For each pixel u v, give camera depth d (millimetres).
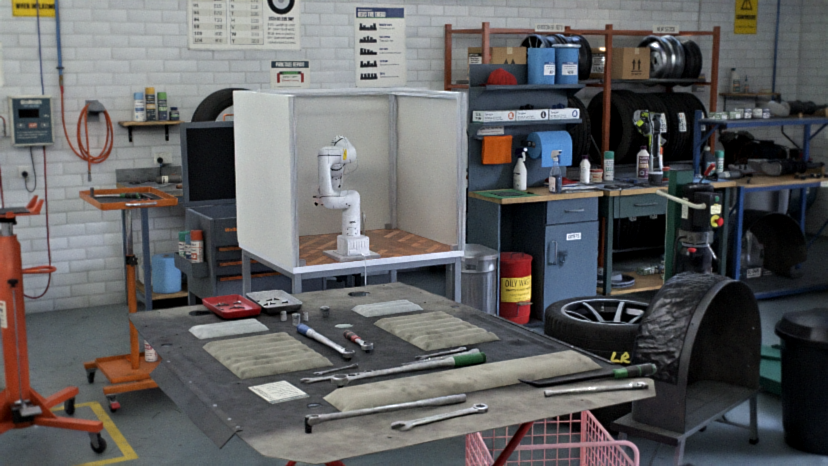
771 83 10187
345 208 4632
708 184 5307
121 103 7213
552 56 6534
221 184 5763
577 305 5250
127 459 4566
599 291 6854
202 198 5720
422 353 3013
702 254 5328
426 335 3122
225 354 2955
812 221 10326
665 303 4255
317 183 4831
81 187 7170
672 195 5435
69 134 7078
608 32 8339
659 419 4197
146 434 4867
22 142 6835
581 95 9100
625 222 8696
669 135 8784
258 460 4557
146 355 5568
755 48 10013
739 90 9807
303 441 2327
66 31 6967
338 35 7914
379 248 4859
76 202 7169
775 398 5383
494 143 6524
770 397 5399
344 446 2298
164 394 5440
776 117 7693
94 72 7096
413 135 5169
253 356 2907
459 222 4785
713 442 4772
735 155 9365
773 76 10119
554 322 4940
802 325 4549
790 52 10245
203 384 2728
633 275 7330
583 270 6669
